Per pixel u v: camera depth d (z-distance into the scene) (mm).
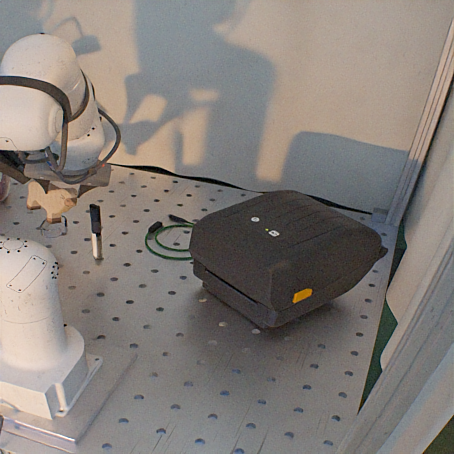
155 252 1086
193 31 1127
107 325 908
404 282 946
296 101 1186
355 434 499
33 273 612
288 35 1084
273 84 1155
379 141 1174
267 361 870
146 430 736
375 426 494
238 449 726
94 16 1155
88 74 1254
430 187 1077
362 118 1156
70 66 593
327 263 877
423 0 962
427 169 1122
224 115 1247
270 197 958
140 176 1349
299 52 1111
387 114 1130
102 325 907
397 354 429
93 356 821
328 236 871
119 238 1122
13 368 703
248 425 768
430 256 855
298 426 763
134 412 761
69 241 1099
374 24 1024
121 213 1202
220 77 1193
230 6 1082
